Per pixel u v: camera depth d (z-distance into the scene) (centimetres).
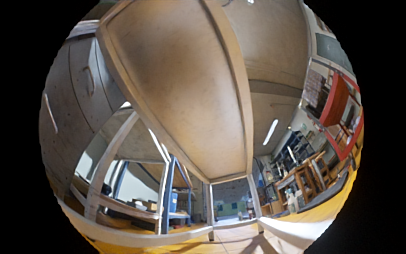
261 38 135.7
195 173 61.6
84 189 28.2
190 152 52.6
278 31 109.9
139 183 116.2
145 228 49.5
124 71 23.9
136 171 116.6
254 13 92.3
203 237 49.3
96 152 55.7
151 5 10.5
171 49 22.7
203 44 22.3
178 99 33.6
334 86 15.0
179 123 40.2
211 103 35.0
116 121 58.8
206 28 18.9
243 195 364.6
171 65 26.0
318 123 34.4
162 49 22.4
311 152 175.5
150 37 19.1
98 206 34.1
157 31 18.2
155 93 31.5
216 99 34.0
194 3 12.4
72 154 11.1
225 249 21.2
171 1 10.9
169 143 42.1
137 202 46.7
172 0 10.7
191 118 38.8
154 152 81.6
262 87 197.1
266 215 81.8
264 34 126.9
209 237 40.2
